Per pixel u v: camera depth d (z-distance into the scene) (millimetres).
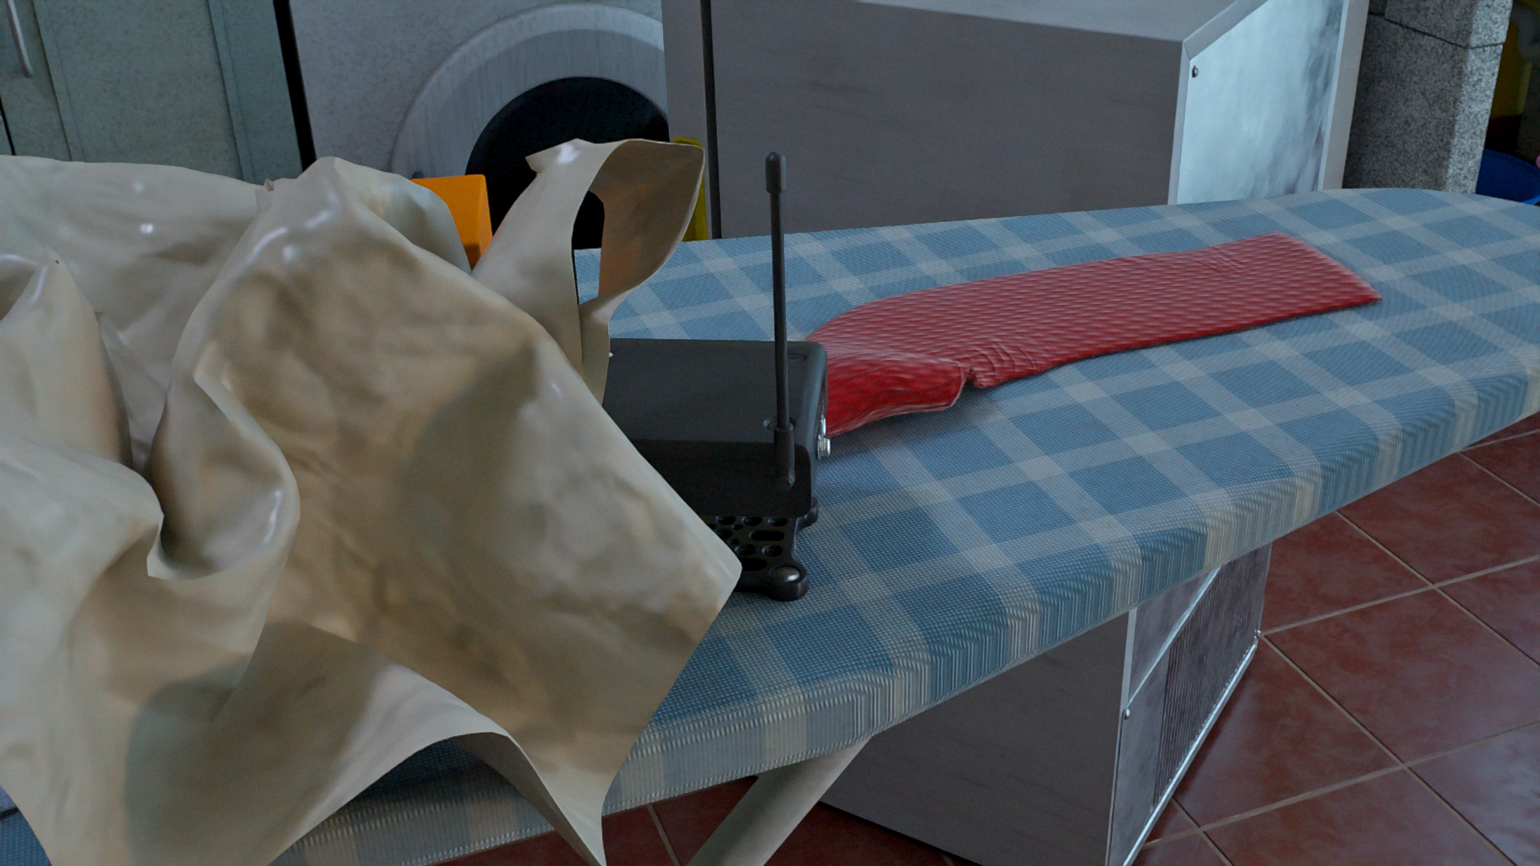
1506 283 726
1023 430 624
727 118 1390
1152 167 1204
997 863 1606
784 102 1352
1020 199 1274
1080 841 1534
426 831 463
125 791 391
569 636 447
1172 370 664
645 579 431
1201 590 1599
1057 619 542
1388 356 668
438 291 420
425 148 1914
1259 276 729
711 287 749
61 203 452
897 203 1336
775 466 493
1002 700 1510
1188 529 568
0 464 352
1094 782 1493
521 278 439
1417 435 628
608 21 1926
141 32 1775
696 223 1475
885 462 607
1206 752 1779
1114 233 789
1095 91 1202
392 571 454
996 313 705
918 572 543
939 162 1298
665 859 1663
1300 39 1424
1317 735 1797
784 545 549
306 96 1872
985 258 768
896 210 1339
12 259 404
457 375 439
